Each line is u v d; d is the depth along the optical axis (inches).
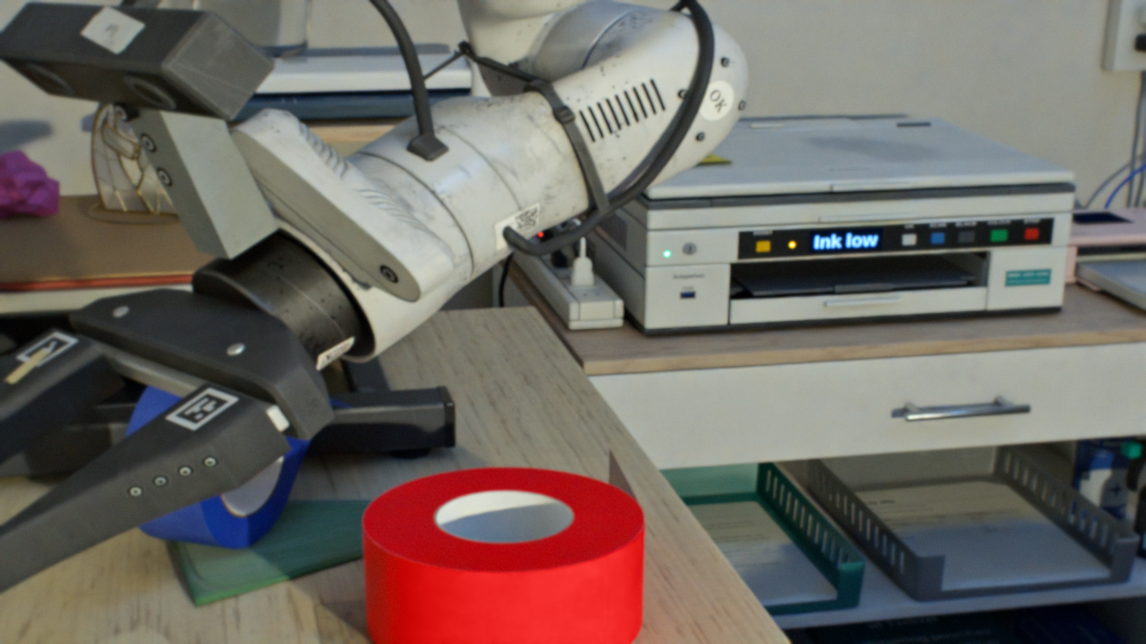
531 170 24.96
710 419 65.91
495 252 25.13
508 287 78.27
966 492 83.48
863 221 67.11
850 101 83.64
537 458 36.60
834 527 74.23
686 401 65.41
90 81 21.86
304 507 33.74
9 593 30.07
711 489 83.24
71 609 29.47
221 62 20.14
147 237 37.58
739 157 70.46
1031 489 82.68
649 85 25.46
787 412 66.51
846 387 66.66
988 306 69.46
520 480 30.06
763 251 66.42
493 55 26.71
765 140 74.28
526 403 40.06
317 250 23.19
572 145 25.18
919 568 71.55
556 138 25.07
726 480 83.26
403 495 29.36
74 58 21.33
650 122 25.69
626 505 28.99
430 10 77.74
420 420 36.01
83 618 29.14
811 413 66.75
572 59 26.30
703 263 66.15
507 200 24.78
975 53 84.11
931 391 67.53
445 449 37.10
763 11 81.05
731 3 80.58
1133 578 74.74
